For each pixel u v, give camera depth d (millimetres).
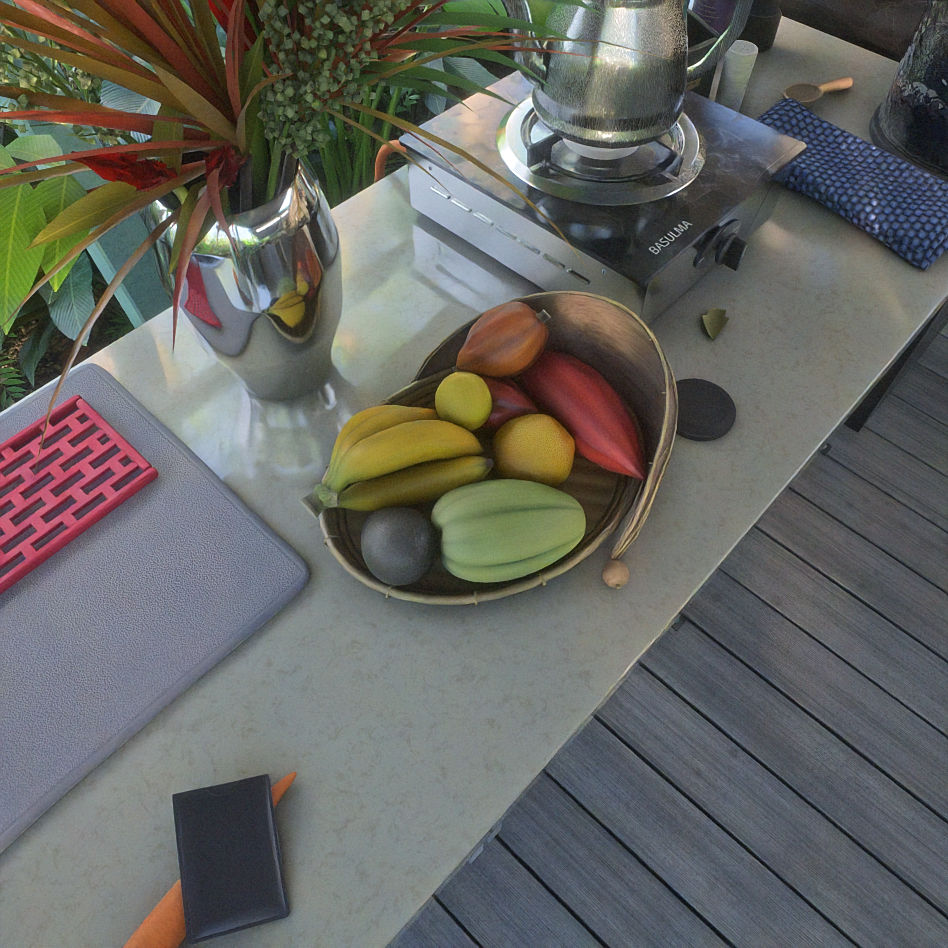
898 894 1309
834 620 1597
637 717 1485
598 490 755
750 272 936
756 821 1378
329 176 2237
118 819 589
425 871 569
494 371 744
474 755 617
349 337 875
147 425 796
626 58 755
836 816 1382
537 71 808
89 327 481
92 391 822
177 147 490
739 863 1339
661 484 763
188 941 521
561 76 790
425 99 2101
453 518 651
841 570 1662
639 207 836
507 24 606
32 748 612
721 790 1409
